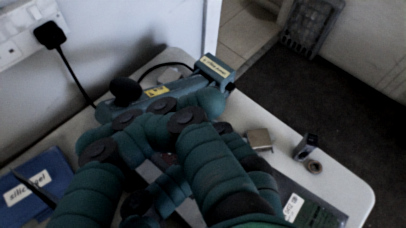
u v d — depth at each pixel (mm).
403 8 1307
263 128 643
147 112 135
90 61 653
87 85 694
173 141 120
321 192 603
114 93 407
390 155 1459
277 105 1587
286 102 1600
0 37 456
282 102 1599
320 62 1760
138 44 745
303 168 629
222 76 621
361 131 1523
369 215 1303
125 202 144
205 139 104
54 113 668
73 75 589
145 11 691
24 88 565
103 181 109
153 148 127
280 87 1652
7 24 452
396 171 1416
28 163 560
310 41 1666
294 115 1558
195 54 1020
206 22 909
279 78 1685
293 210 568
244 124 679
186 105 132
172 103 134
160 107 134
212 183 86
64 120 709
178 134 113
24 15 462
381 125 1546
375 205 1327
